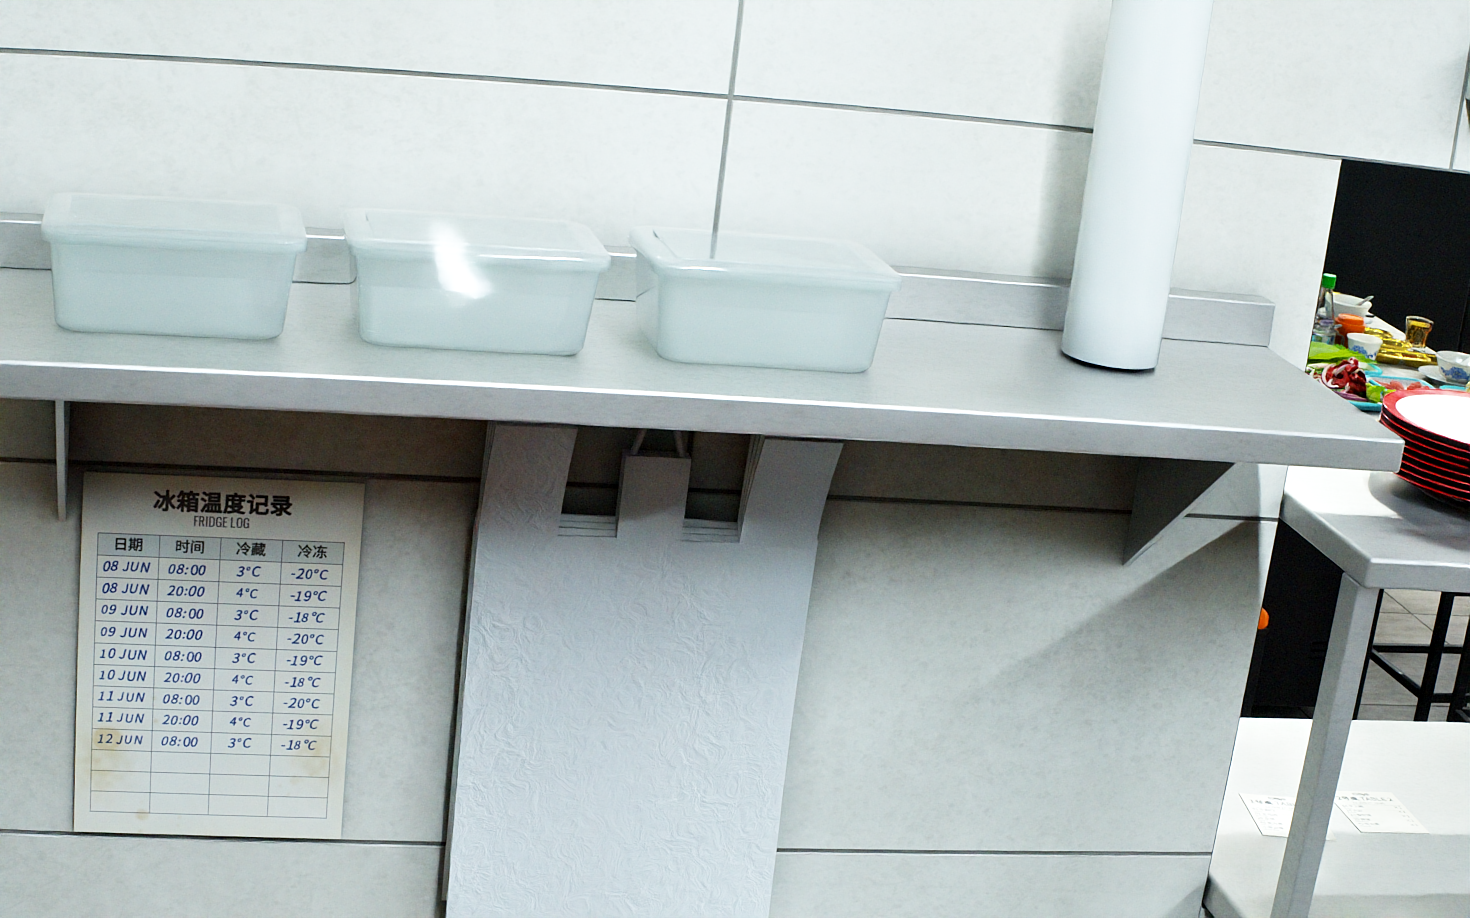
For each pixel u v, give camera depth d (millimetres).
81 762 1919
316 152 1795
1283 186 1940
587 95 1816
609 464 1919
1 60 1728
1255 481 2025
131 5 1732
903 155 1876
